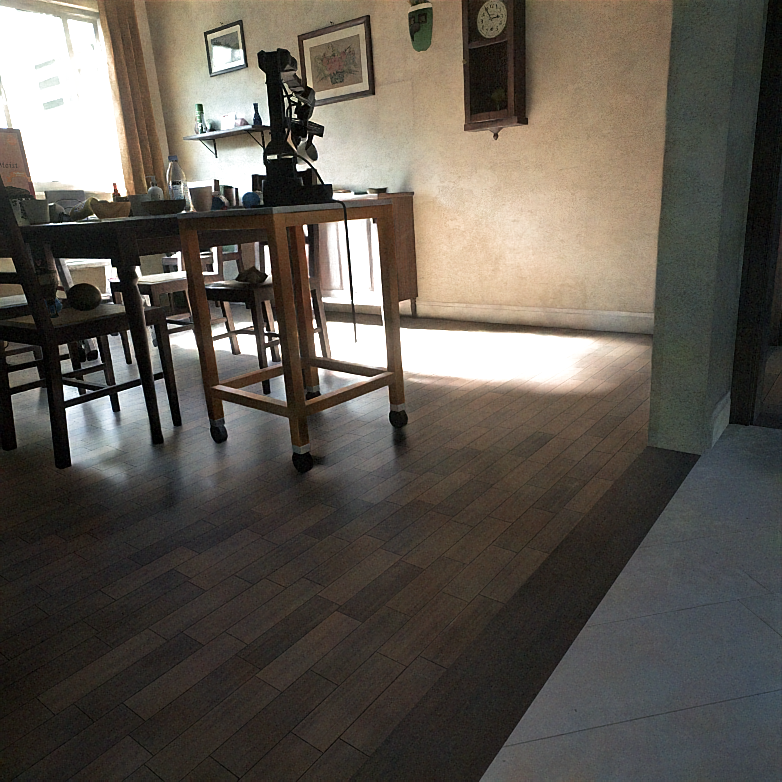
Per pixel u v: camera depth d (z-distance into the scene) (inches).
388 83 152.53
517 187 139.54
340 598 50.60
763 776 33.53
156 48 200.33
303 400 72.27
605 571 51.77
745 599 47.31
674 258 68.35
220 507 67.42
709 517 58.89
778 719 36.90
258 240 96.66
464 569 53.33
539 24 127.80
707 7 60.83
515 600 48.89
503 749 36.05
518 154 137.45
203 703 40.91
